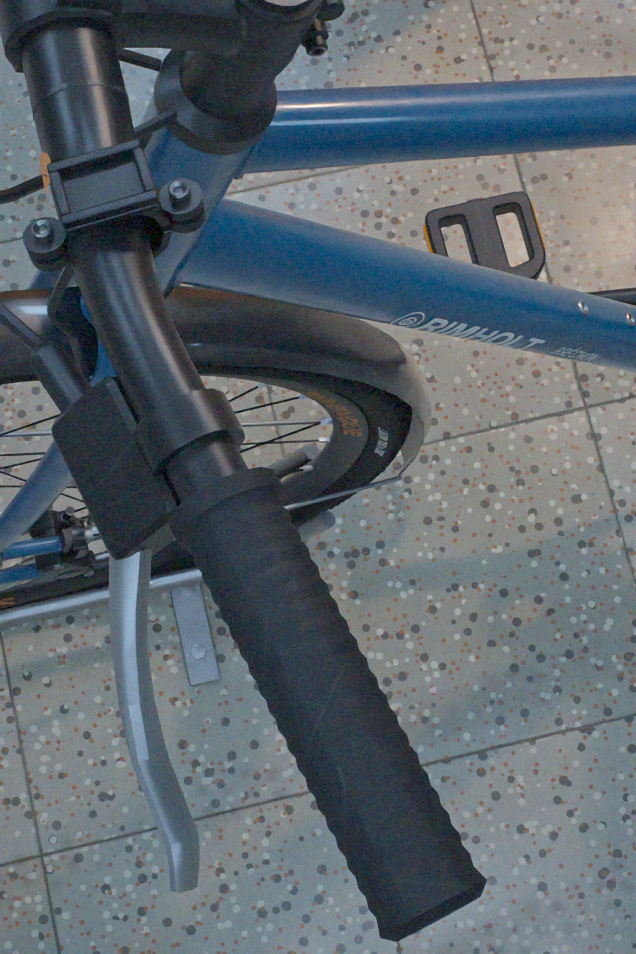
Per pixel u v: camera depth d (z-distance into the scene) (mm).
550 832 1422
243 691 1450
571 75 1597
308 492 1282
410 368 1039
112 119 498
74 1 497
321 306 825
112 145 493
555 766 1436
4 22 509
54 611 1385
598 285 1544
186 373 455
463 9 1614
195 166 629
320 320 928
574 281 1545
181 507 437
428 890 399
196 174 635
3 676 1452
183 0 531
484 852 1417
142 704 463
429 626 1465
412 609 1469
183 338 846
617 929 1402
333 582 1474
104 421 463
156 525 453
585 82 706
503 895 1409
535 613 1468
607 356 1047
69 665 1455
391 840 403
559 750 1439
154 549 469
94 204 470
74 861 1414
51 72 500
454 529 1487
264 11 541
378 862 404
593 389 1520
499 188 1568
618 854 1418
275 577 427
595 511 1491
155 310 462
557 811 1426
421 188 1567
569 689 1452
